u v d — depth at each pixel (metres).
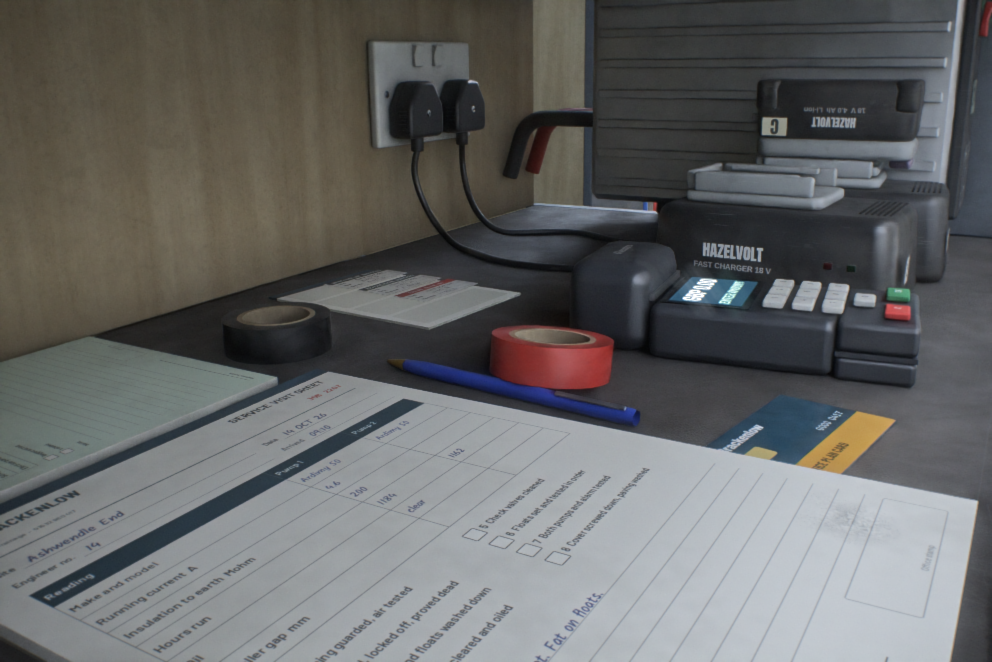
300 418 0.390
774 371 0.461
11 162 0.480
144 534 0.294
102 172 0.531
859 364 0.440
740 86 0.784
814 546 0.281
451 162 0.858
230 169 0.618
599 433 0.370
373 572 0.271
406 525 0.299
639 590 0.259
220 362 0.488
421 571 0.271
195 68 0.580
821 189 0.600
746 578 0.264
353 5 0.707
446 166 0.852
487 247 0.785
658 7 0.802
